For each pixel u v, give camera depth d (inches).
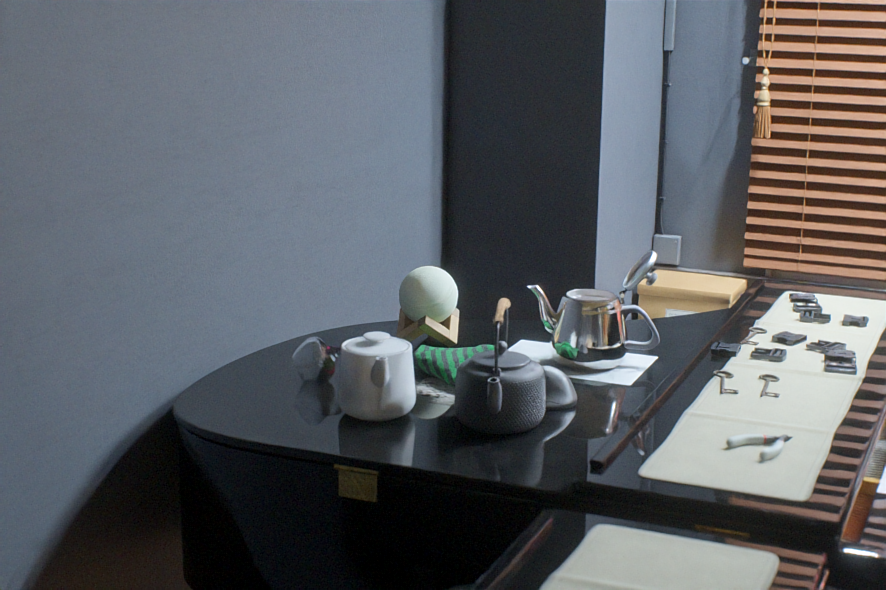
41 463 92.47
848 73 154.71
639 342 111.73
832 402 100.29
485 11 145.71
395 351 96.94
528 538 75.58
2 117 85.37
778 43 156.63
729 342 115.37
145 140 99.43
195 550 99.65
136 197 99.17
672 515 83.13
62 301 92.71
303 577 94.83
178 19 101.57
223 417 98.23
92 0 92.19
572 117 144.59
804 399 100.87
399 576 91.84
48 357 91.98
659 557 74.43
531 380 94.74
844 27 153.61
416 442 93.89
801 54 156.24
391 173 138.24
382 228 137.68
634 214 159.21
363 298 135.40
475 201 150.82
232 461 95.13
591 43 142.11
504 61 146.10
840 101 155.14
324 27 122.21
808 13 154.58
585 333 108.60
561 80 144.18
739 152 162.79
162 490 106.31
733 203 164.36
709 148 164.04
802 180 158.58
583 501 85.18
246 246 113.96
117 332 98.80
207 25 105.17
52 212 90.77
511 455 91.76
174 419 106.81
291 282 121.67
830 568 80.41
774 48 156.67
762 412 97.92
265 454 93.87
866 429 94.90
